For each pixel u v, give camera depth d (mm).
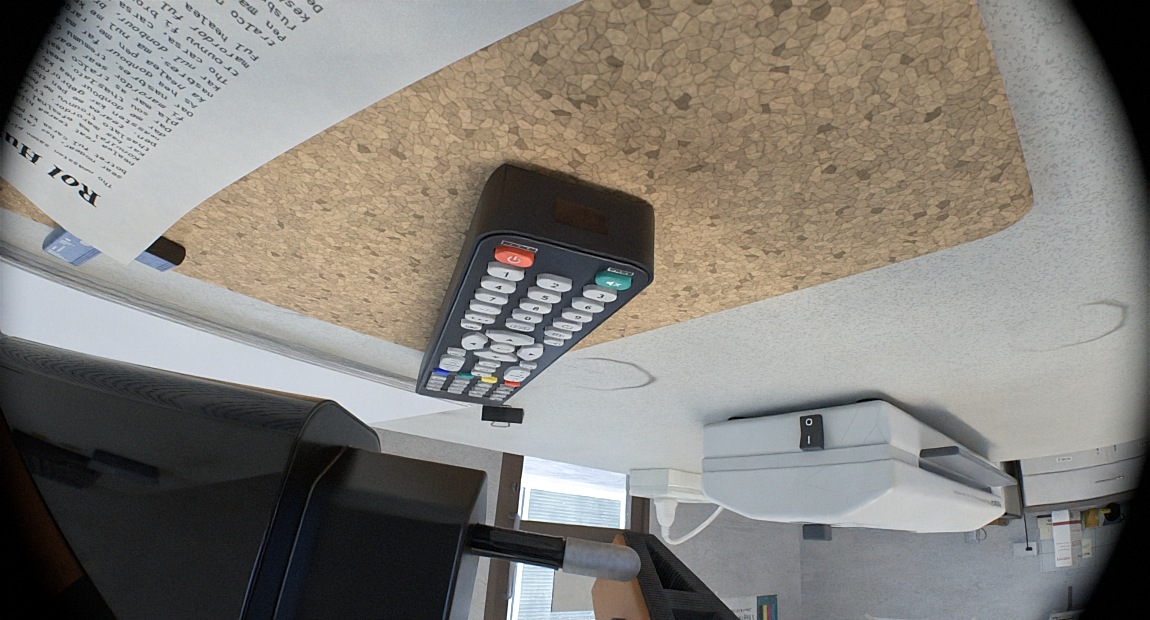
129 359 334
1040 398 283
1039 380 253
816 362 251
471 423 478
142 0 84
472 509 57
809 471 299
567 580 2150
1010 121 97
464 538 55
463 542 54
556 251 123
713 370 274
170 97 109
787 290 177
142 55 97
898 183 120
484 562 1895
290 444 52
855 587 2999
